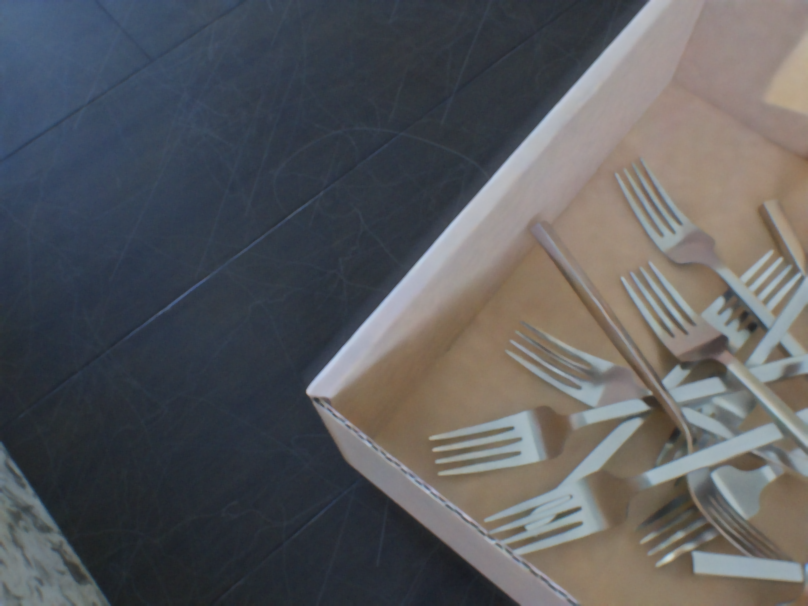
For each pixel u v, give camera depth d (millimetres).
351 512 374
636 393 378
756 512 362
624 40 338
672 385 378
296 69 465
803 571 336
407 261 419
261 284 417
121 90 463
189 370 401
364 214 430
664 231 417
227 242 426
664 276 410
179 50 472
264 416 391
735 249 414
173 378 399
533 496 372
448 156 442
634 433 381
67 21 482
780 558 348
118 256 424
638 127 442
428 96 456
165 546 370
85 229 431
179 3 484
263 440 387
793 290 406
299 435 387
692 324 396
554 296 407
